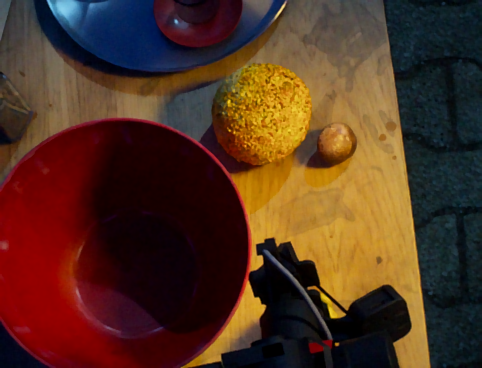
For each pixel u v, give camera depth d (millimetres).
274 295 1116
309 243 1430
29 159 1329
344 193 1441
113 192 1436
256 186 1452
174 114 1482
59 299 1413
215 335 1261
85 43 1500
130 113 1487
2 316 1285
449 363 2140
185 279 1426
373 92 1469
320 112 1468
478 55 2277
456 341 2148
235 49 1480
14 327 1294
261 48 1495
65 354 1332
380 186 1440
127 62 1499
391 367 1008
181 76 1494
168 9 1504
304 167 1453
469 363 2137
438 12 2304
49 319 1378
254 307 1416
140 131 1343
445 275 2179
